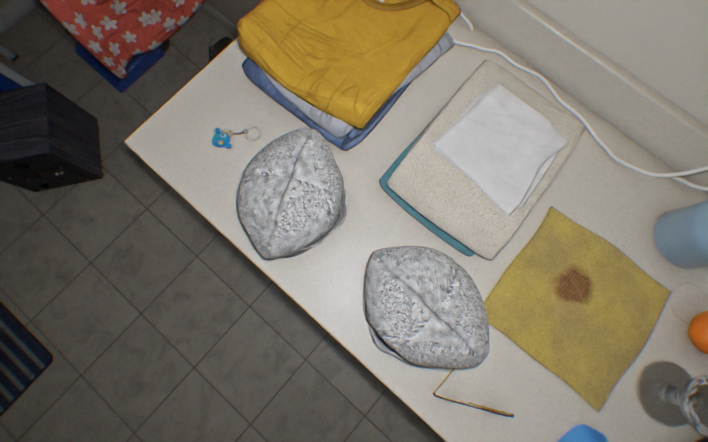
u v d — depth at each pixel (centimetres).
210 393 138.0
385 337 44.9
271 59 53.6
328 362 140.8
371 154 63.5
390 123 64.8
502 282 58.5
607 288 58.6
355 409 137.3
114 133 160.1
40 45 169.1
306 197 46.0
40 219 151.7
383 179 60.0
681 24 48.0
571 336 57.0
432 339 42.6
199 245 150.0
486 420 54.7
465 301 44.0
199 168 62.7
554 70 64.5
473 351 43.3
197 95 65.6
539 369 56.3
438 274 44.5
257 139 63.9
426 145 52.4
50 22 171.8
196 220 152.2
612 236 60.8
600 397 54.9
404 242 60.3
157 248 149.6
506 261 59.8
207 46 169.8
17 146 125.4
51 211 152.4
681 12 47.0
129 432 134.9
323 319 57.6
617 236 60.9
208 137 63.9
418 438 135.4
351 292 58.5
